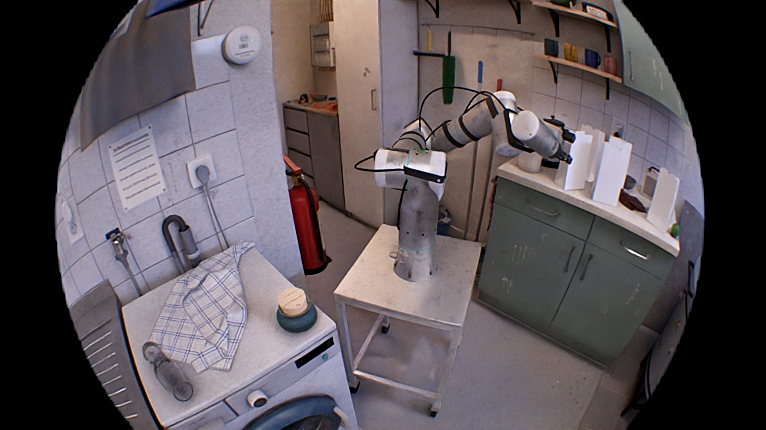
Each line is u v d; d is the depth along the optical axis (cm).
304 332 65.2
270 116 94.7
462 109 198.3
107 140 56.4
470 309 184.1
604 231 109.8
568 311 136.1
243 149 92.3
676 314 79.9
